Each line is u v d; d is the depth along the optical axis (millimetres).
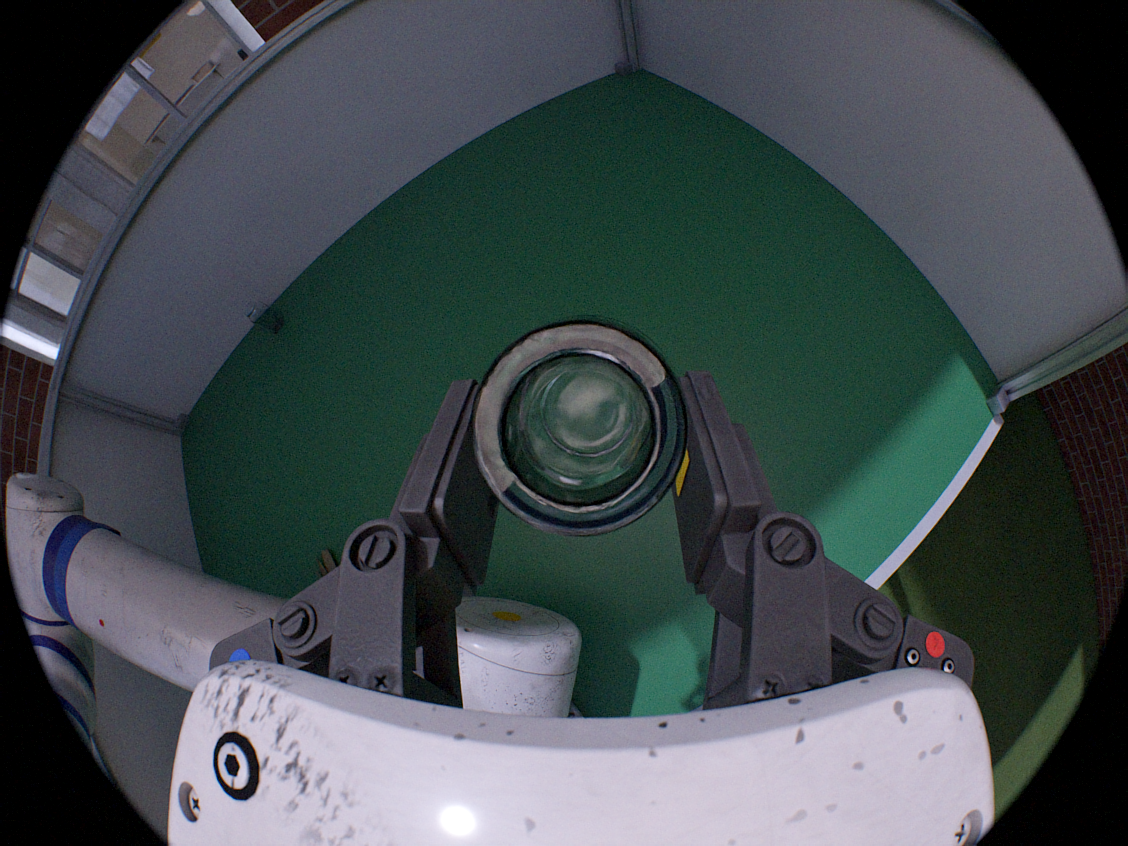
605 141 739
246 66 305
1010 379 399
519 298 679
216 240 590
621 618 533
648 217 668
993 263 345
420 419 667
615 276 652
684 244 641
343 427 702
